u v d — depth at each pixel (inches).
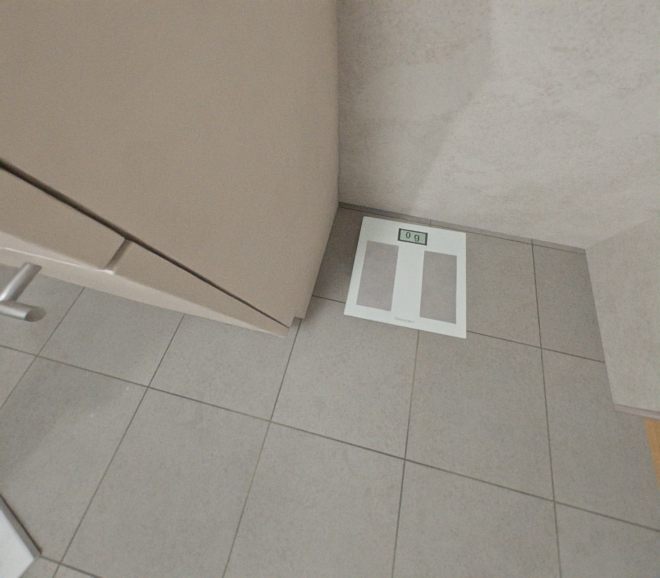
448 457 17.72
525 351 20.67
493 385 19.62
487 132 16.00
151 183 4.34
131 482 17.10
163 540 15.91
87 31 3.05
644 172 16.04
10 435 18.18
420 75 13.87
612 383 19.49
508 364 20.25
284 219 11.16
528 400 19.20
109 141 3.55
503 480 17.20
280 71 7.92
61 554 15.64
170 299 6.63
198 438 18.14
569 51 11.54
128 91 3.65
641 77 11.80
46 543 15.84
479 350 20.69
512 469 17.45
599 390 19.50
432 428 18.43
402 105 15.66
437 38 12.21
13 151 2.66
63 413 18.76
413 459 17.67
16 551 15.34
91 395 19.25
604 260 22.35
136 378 19.75
